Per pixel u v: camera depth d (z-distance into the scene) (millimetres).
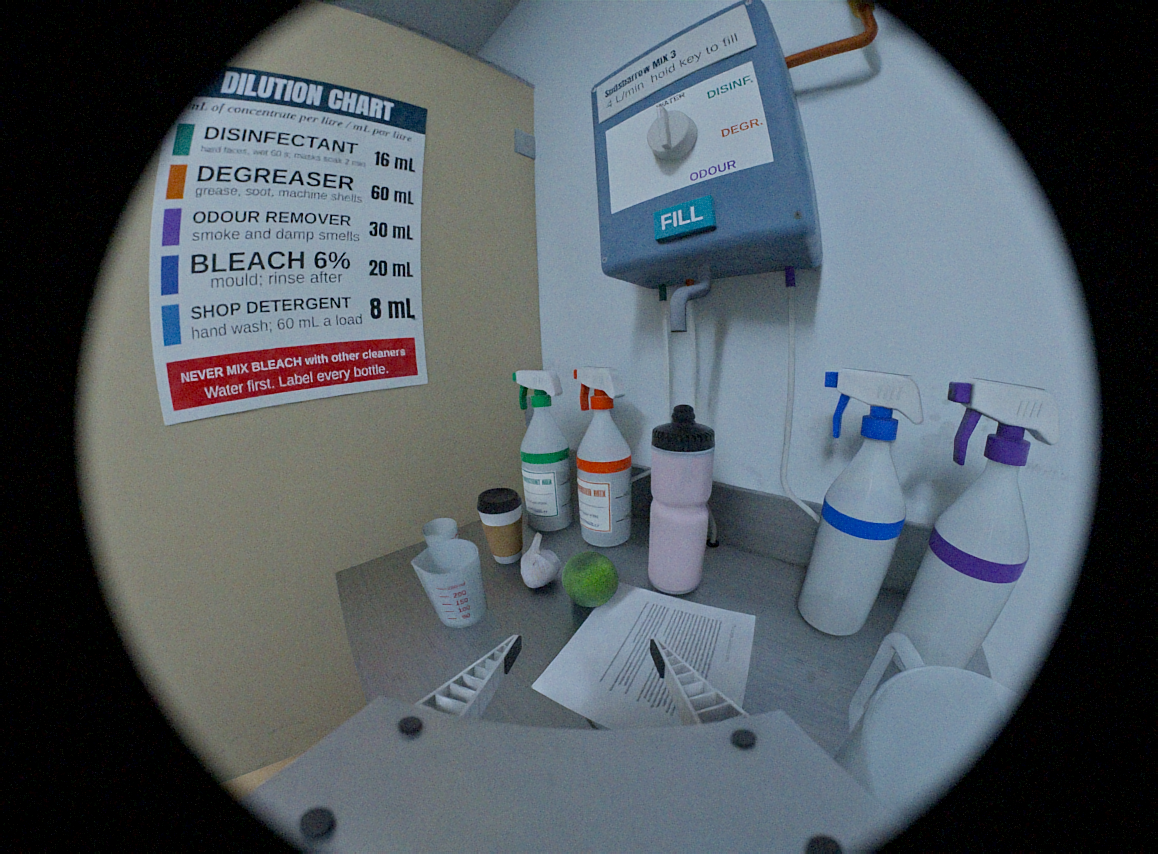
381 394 454
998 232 145
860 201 241
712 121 227
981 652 147
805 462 357
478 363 580
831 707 168
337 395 402
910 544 257
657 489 336
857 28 151
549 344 670
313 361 367
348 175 340
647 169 292
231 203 231
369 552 454
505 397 635
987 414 134
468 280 537
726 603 323
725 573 377
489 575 402
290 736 307
